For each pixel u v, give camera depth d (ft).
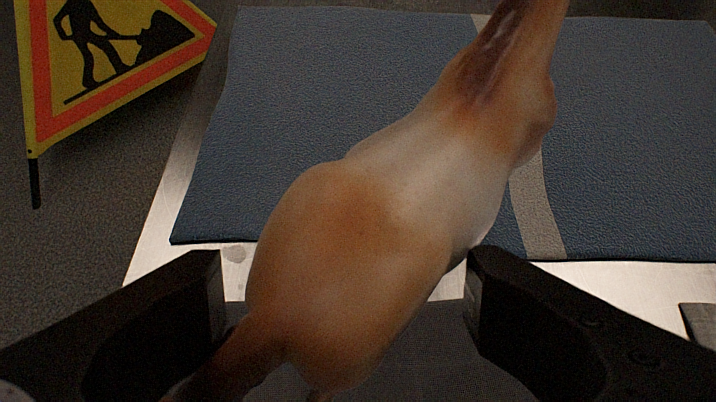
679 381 0.271
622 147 1.619
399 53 1.893
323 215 0.398
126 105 5.823
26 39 4.363
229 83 1.764
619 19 2.052
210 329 0.429
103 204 4.960
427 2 2.129
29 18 4.327
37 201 4.886
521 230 1.410
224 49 1.907
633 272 1.354
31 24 4.352
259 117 1.670
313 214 0.402
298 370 0.406
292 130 1.636
